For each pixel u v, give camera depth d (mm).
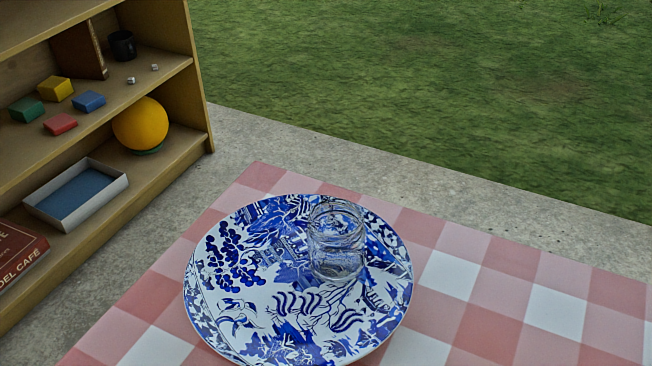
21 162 1352
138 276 1591
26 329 1449
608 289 602
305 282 610
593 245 1656
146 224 1765
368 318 568
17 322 1465
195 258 625
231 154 2058
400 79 2551
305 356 531
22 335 1434
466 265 635
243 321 569
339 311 578
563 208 1790
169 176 1907
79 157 1882
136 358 545
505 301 593
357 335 550
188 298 579
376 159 2018
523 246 657
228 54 2789
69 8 1372
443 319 576
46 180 1779
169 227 1752
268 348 541
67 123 1453
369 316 570
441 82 2523
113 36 1777
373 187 1892
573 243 1665
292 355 533
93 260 1644
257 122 2228
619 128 2205
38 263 1505
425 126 2237
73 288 1559
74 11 1355
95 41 1604
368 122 2268
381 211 710
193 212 1807
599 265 1592
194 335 566
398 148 2070
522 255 645
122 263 1633
